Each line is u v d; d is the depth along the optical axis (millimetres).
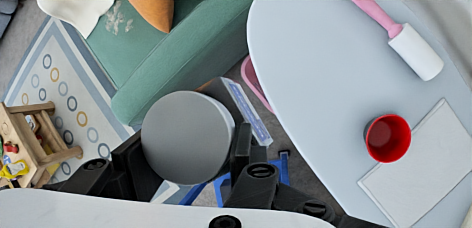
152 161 99
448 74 380
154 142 99
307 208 62
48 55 1595
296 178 1359
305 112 444
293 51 435
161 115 99
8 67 1726
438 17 406
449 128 387
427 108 397
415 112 403
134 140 100
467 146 381
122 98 819
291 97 446
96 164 87
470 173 390
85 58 1524
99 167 82
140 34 955
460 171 391
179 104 98
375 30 401
